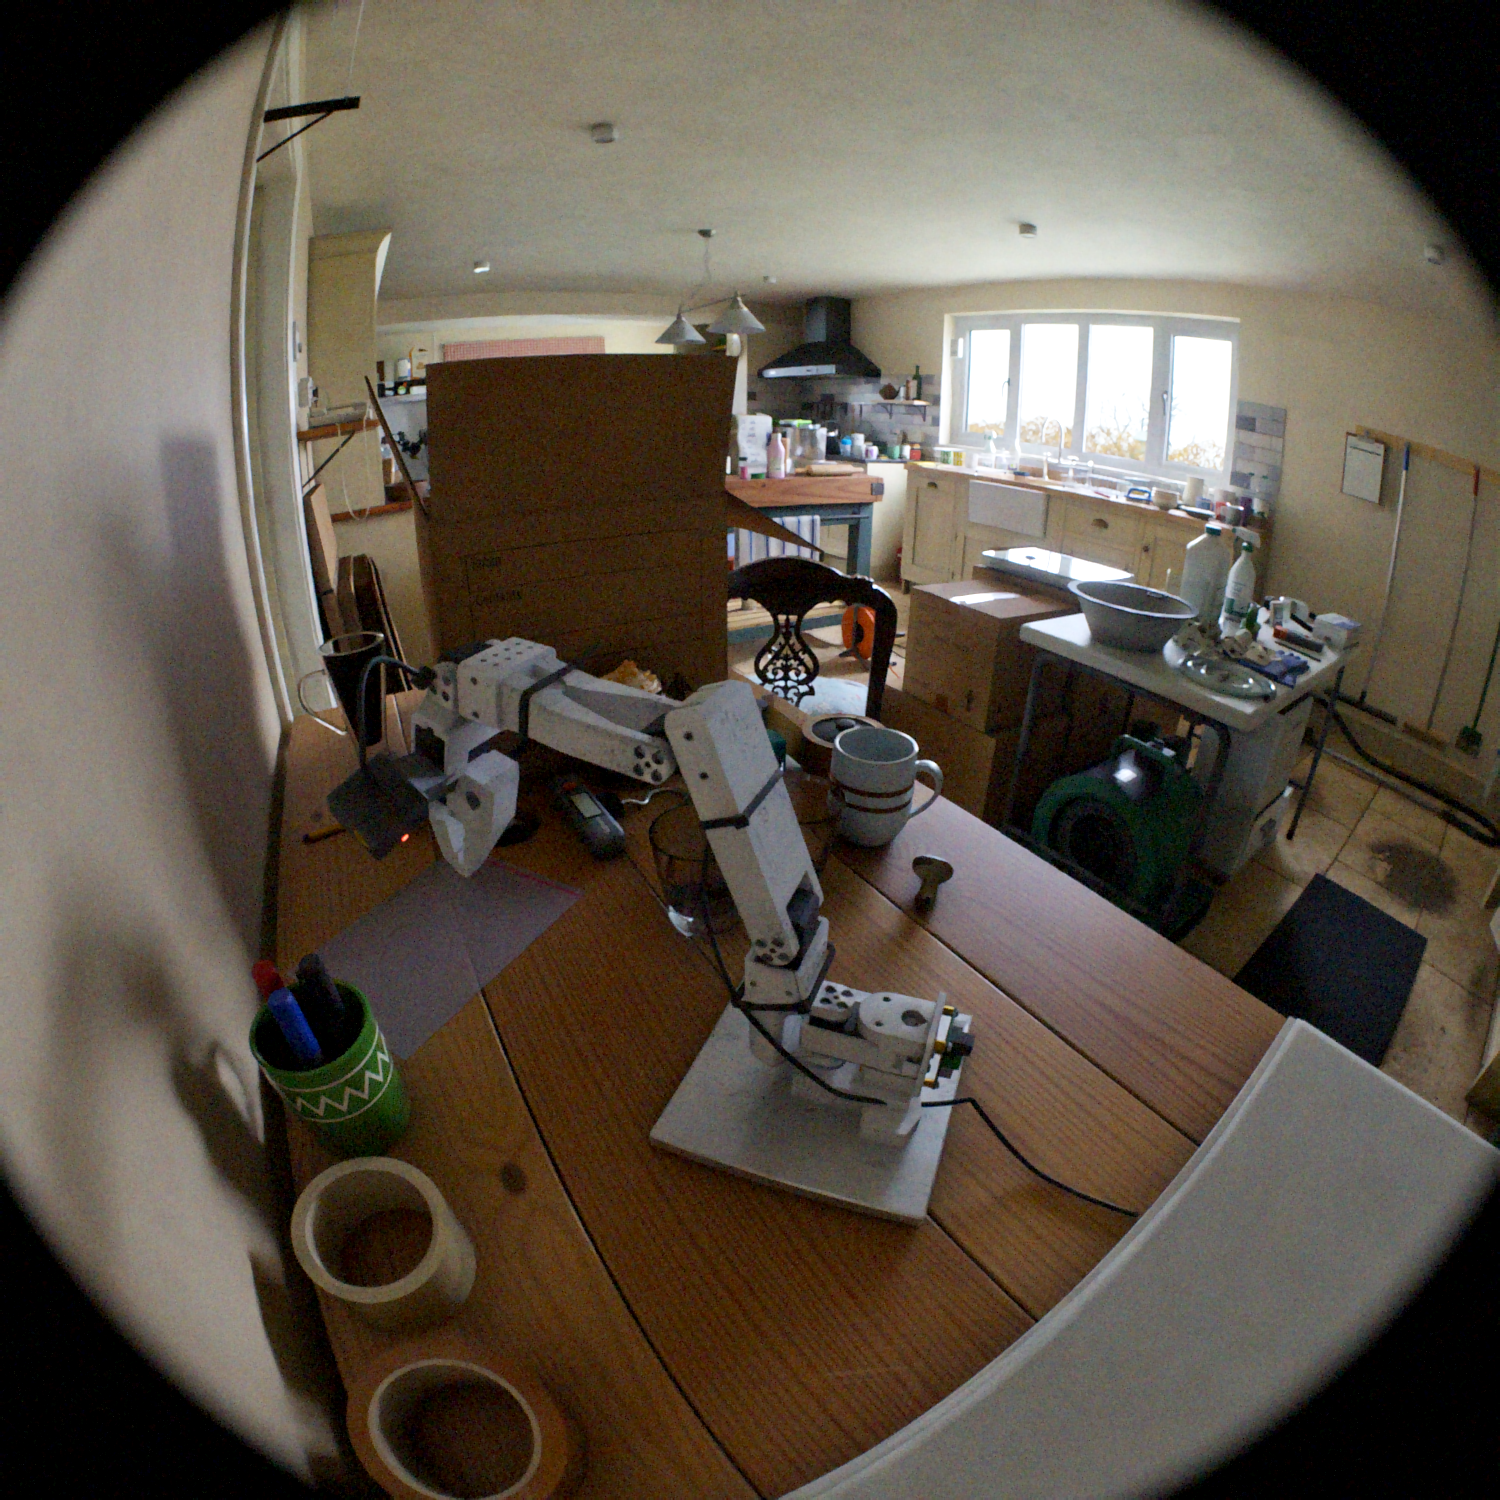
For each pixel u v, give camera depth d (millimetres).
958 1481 165
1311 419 2509
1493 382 1488
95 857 240
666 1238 324
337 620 1835
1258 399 2736
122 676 319
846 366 4932
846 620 3441
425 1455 177
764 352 5691
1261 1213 263
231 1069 341
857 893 616
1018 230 2673
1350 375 2220
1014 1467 166
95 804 253
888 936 564
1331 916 1599
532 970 519
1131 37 803
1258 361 2651
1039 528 3614
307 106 561
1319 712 2879
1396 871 1756
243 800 601
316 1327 252
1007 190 2142
